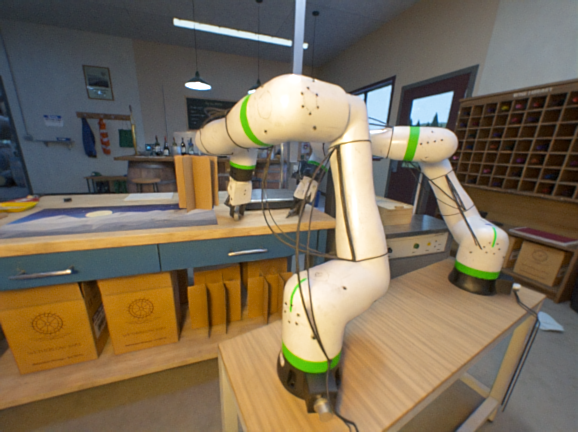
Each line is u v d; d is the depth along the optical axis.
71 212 1.035
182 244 0.886
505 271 2.229
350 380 0.524
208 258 0.934
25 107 4.444
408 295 0.844
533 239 2.025
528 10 2.183
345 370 0.548
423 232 1.273
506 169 2.321
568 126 1.886
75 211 1.052
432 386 0.517
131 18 3.906
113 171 5.181
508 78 2.353
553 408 1.116
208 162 1.083
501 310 0.778
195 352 1.077
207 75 5.235
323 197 5.913
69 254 0.776
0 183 5.742
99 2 3.489
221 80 5.350
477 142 2.408
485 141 2.441
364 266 0.540
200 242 0.906
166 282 1.025
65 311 0.931
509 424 1.044
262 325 1.254
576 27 1.916
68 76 4.513
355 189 0.547
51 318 0.922
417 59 3.300
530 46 2.185
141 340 1.066
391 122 3.813
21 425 0.982
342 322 0.458
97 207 1.128
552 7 2.037
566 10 1.962
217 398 1.112
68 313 0.936
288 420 0.443
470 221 0.928
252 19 3.817
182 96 5.197
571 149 1.793
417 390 0.507
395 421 0.451
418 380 0.530
